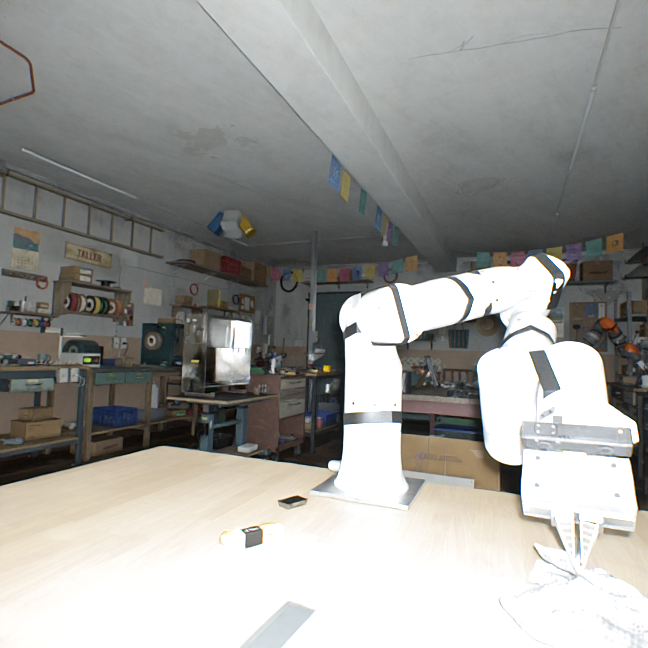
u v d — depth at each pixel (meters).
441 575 0.589
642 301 5.168
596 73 2.405
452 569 0.607
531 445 0.596
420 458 2.952
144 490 0.904
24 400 4.026
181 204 4.862
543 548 0.568
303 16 1.919
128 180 4.207
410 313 0.875
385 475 0.906
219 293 6.373
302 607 0.376
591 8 1.971
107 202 4.852
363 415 0.919
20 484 0.912
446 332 7.021
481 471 2.786
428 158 3.543
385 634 0.460
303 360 7.984
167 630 0.454
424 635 0.460
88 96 2.806
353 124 2.631
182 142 3.401
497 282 0.966
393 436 0.926
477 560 0.636
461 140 3.230
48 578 0.547
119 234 5.003
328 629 0.353
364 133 2.735
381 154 3.051
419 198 4.275
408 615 0.495
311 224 5.466
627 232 5.350
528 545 0.693
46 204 4.213
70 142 3.451
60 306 4.216
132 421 4.489
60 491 0.878
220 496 0.883
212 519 0.761
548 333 0.943
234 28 1.873
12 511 0.763
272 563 0.609
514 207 4.614
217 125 3.128
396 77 2.522
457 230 5.518
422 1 1.971
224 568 0.590
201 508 0.812
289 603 0.383
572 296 6.353
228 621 0.473
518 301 0.997
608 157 3.411
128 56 2.408
